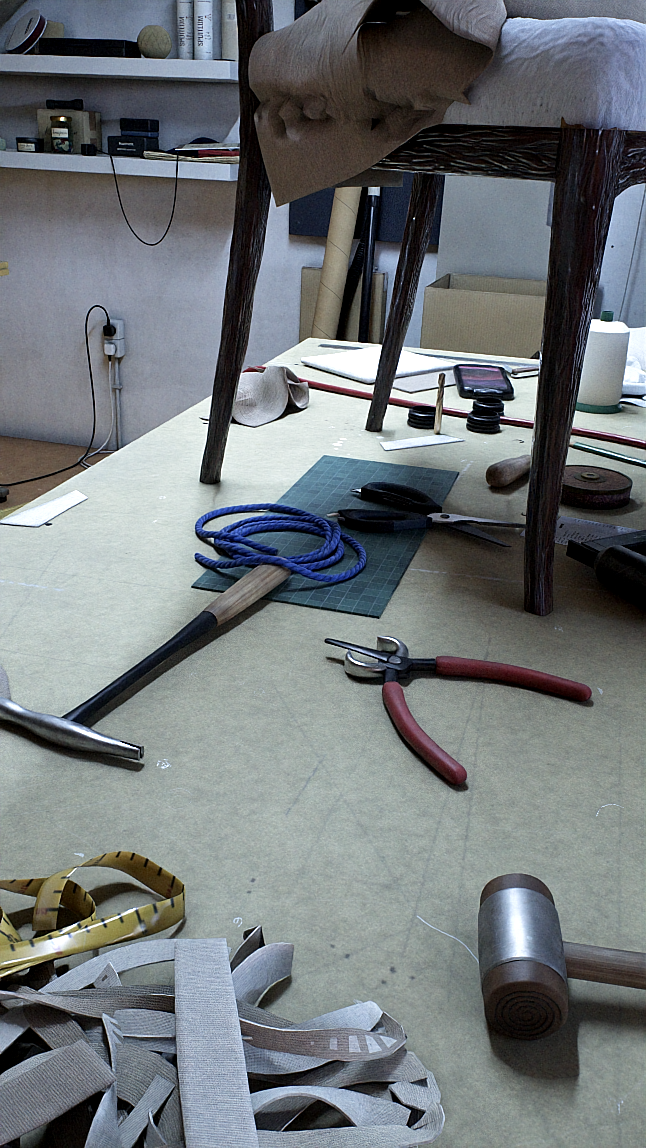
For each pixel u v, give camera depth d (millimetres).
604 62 744
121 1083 430
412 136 862
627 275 3248
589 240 795
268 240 3535
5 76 3581
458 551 1056
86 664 807
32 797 647
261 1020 473
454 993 513
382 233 3368
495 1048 484
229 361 1141
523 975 475
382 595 943
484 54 798
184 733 721
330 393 1663
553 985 474
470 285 3284
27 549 1015
